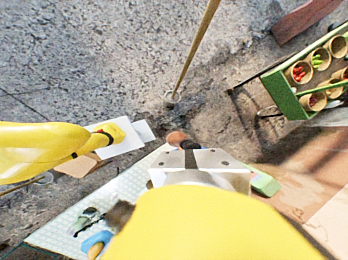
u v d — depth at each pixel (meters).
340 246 0.607
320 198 0.817
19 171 0.172
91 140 0.317
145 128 1.130
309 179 0.962
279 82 0.677
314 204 0.808
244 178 0.055
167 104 1.082
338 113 1.471
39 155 0.173
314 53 0.695
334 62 0.778
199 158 0.078
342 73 0.727
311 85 0.759
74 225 0.365
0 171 0.159
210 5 0.252
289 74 0.646
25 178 0.194
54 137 0.173
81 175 0.680
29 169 0.181
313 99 0.748
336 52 0.740
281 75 0.640
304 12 1.058
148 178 0.484
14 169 0.166
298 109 0.730
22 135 0.152
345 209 0.708
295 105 0.722
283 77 0.642
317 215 0.754
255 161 1.498
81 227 0.371
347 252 0.580
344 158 0.951
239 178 0.055
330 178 0.886
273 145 1.571
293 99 0.701
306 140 1.330
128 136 0.552
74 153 0.250
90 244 0.442
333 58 0.703
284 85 0.671
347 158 0.939
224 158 0.072
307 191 0.897
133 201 0.483
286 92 0.696
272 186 0.947
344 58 0.796
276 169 1.221
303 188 0.930
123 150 0.557
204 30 0.312
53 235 0.428
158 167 0.073
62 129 0.184
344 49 0.712
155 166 0.076
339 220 0.684
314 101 0.745
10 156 0.155
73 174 0.670
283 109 0.803
